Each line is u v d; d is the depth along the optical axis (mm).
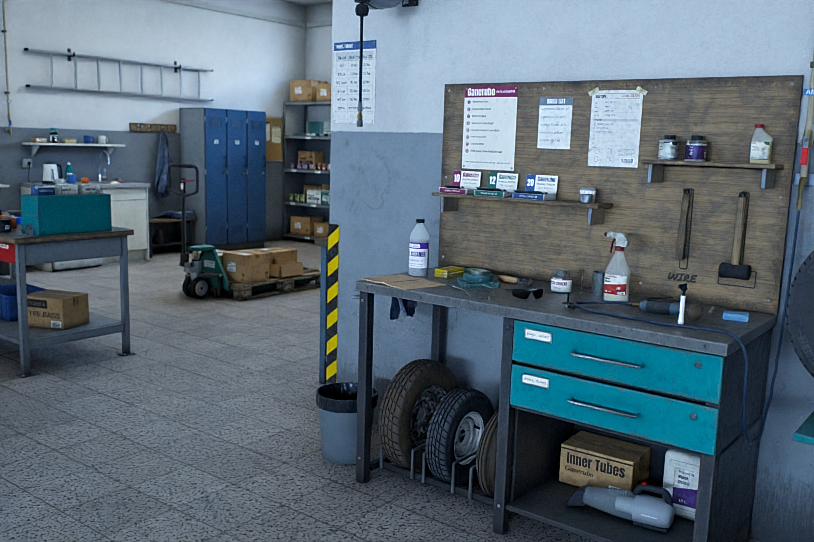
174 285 7847
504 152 3462
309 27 11516
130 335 5826
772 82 2777
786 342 2872
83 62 8961
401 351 3985
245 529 2981
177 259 9525
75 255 4933
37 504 3130
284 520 3061
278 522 3043
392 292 3171
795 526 2924
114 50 9241
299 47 11522
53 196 4754
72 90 8899
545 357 2792
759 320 2748
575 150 3258
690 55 2966
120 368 4993
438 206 3747
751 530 3023
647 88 3048
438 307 3720
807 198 2777
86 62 8989
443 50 3632
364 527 3025
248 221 10489
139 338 5748
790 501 2925
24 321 4723
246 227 10475
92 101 9104
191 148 9963
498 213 3516
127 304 5262
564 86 3256
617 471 3057
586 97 3203
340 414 3549
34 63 8527
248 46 10784
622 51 3122
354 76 3971
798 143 2775
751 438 2824
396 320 3983
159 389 4601
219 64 10442
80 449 3689
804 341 2439
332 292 4227
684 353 2488
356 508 3180
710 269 2979
